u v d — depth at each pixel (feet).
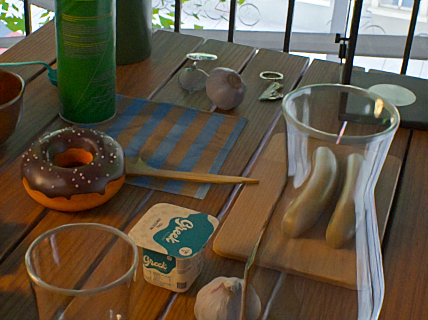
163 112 3.113
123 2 3.329
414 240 2.492
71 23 2.787
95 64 2.872
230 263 2.341
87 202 2.462
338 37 2.999
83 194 2.446
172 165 2.782
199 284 2.252
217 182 2.649
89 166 2.480
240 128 3.043
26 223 2.451
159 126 3.012
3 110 2.665
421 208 2.649
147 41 3.518
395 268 2.366
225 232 2.427
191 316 2.138
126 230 2.450
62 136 2.605
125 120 3.044
